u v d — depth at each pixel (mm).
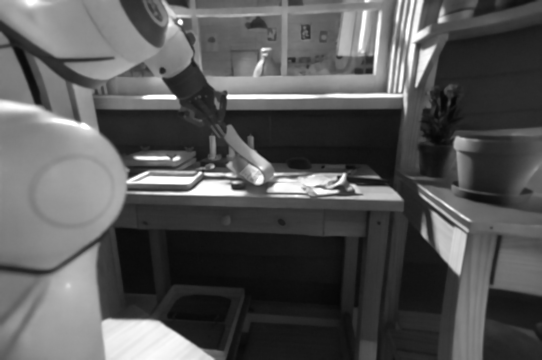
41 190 189
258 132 1011
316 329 1021
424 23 801
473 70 896
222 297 1094
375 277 693
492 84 908
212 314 985
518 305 1082
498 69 892
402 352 909
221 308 1012
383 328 1060
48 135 197
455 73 901
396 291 1017
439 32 703
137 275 1219
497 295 1073
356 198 631
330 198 634
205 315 988
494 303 1089
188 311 1000
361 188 704
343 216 672
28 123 195
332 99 910
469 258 549
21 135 189
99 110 1043
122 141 1066
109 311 797
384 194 658
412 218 825
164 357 486
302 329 1021
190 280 1199
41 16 429
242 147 739
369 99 899
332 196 645
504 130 857
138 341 519
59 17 427
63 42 432
